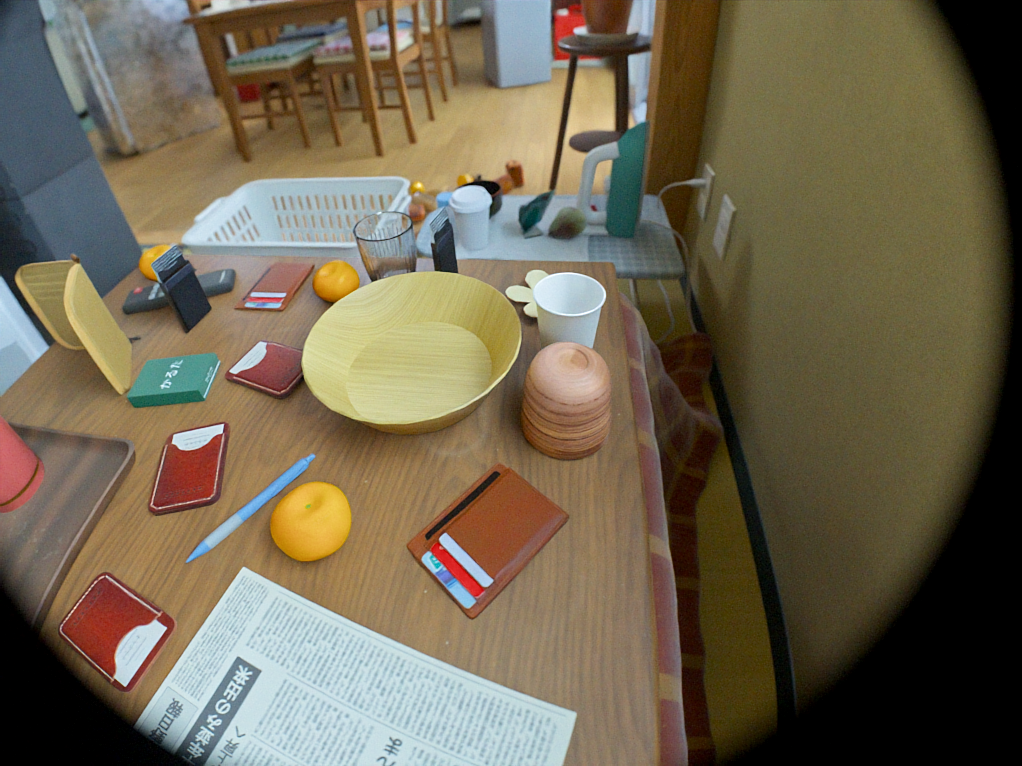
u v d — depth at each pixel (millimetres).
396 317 592
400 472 435
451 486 419
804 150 643
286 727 271
